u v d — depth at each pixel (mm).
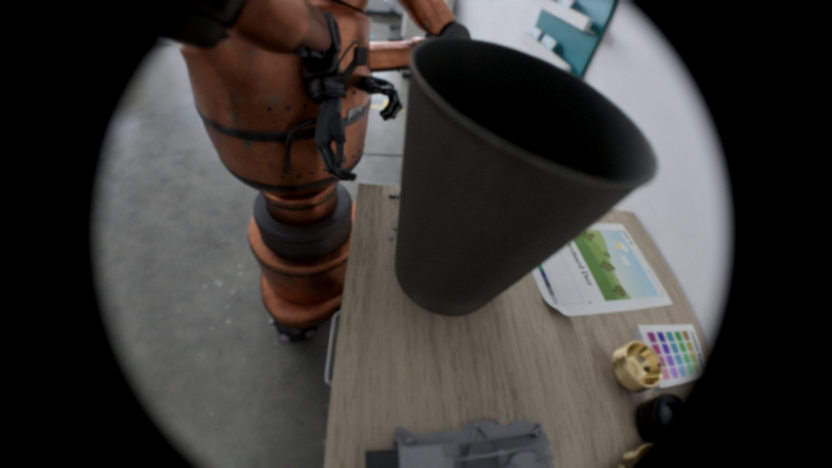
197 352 1060
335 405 309
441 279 308
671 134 553
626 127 232
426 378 345
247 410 966
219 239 1428
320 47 353
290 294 964
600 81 780
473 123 380
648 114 616
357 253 451
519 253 223
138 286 1178
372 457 249
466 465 276
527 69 318
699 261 481
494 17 1642
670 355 390
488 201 189
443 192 217
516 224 193
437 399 330
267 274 916
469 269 266
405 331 380
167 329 1089
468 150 174
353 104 546
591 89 270
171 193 1575
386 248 466
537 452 284
